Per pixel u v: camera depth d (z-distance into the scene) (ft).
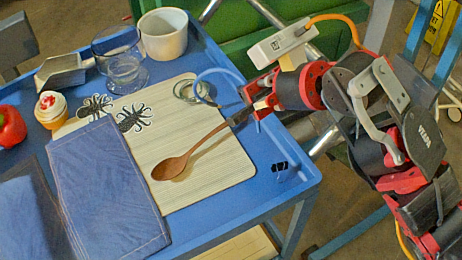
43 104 1.917
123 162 1.858
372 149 1.171
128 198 1.731
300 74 1.270
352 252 4.406
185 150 1.916
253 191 1.780
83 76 2.200
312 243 4.509
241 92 1.508
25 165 1.849
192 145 1.935
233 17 3.814
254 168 1.848
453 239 1.105
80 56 2.334
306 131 5.604
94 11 7.773
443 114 5.821
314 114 3.729
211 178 1.814
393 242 4.454
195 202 1.738
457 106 4.822
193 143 1.943
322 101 1.305
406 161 1.174
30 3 8.340
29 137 1.983
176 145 1.935
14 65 2.670
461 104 4.773
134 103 2.117
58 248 1.560
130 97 2.150
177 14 2.363
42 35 7.331
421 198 1.088
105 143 1.932
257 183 1.807
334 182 5.053
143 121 2.033
